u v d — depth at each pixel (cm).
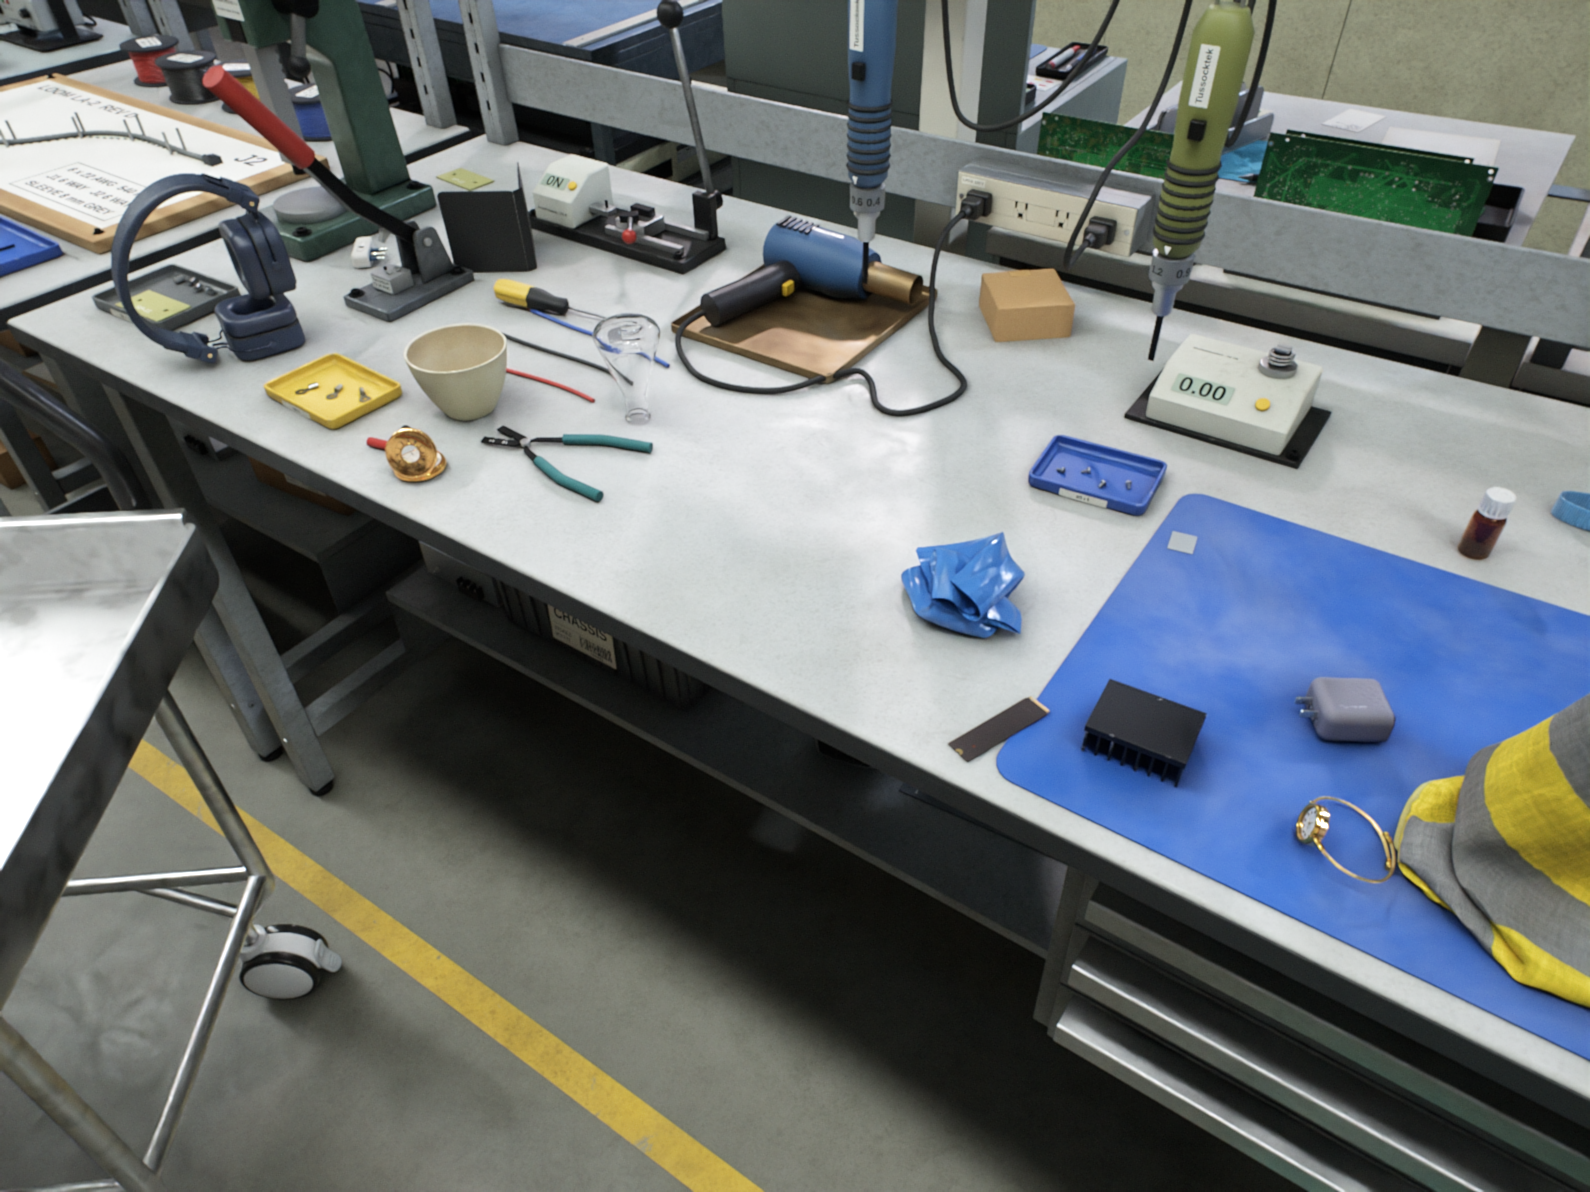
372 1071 155.3
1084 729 77.4
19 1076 100.5
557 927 171.4
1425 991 65.0
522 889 176.8
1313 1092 78.4
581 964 166.6
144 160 165.7
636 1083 153.0
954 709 82.3
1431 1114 77.1
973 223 179.6
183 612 118.4
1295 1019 74.2
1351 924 68.1
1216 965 76.0
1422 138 166.3
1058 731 80.2
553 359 123.2
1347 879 70.5
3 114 181.3
